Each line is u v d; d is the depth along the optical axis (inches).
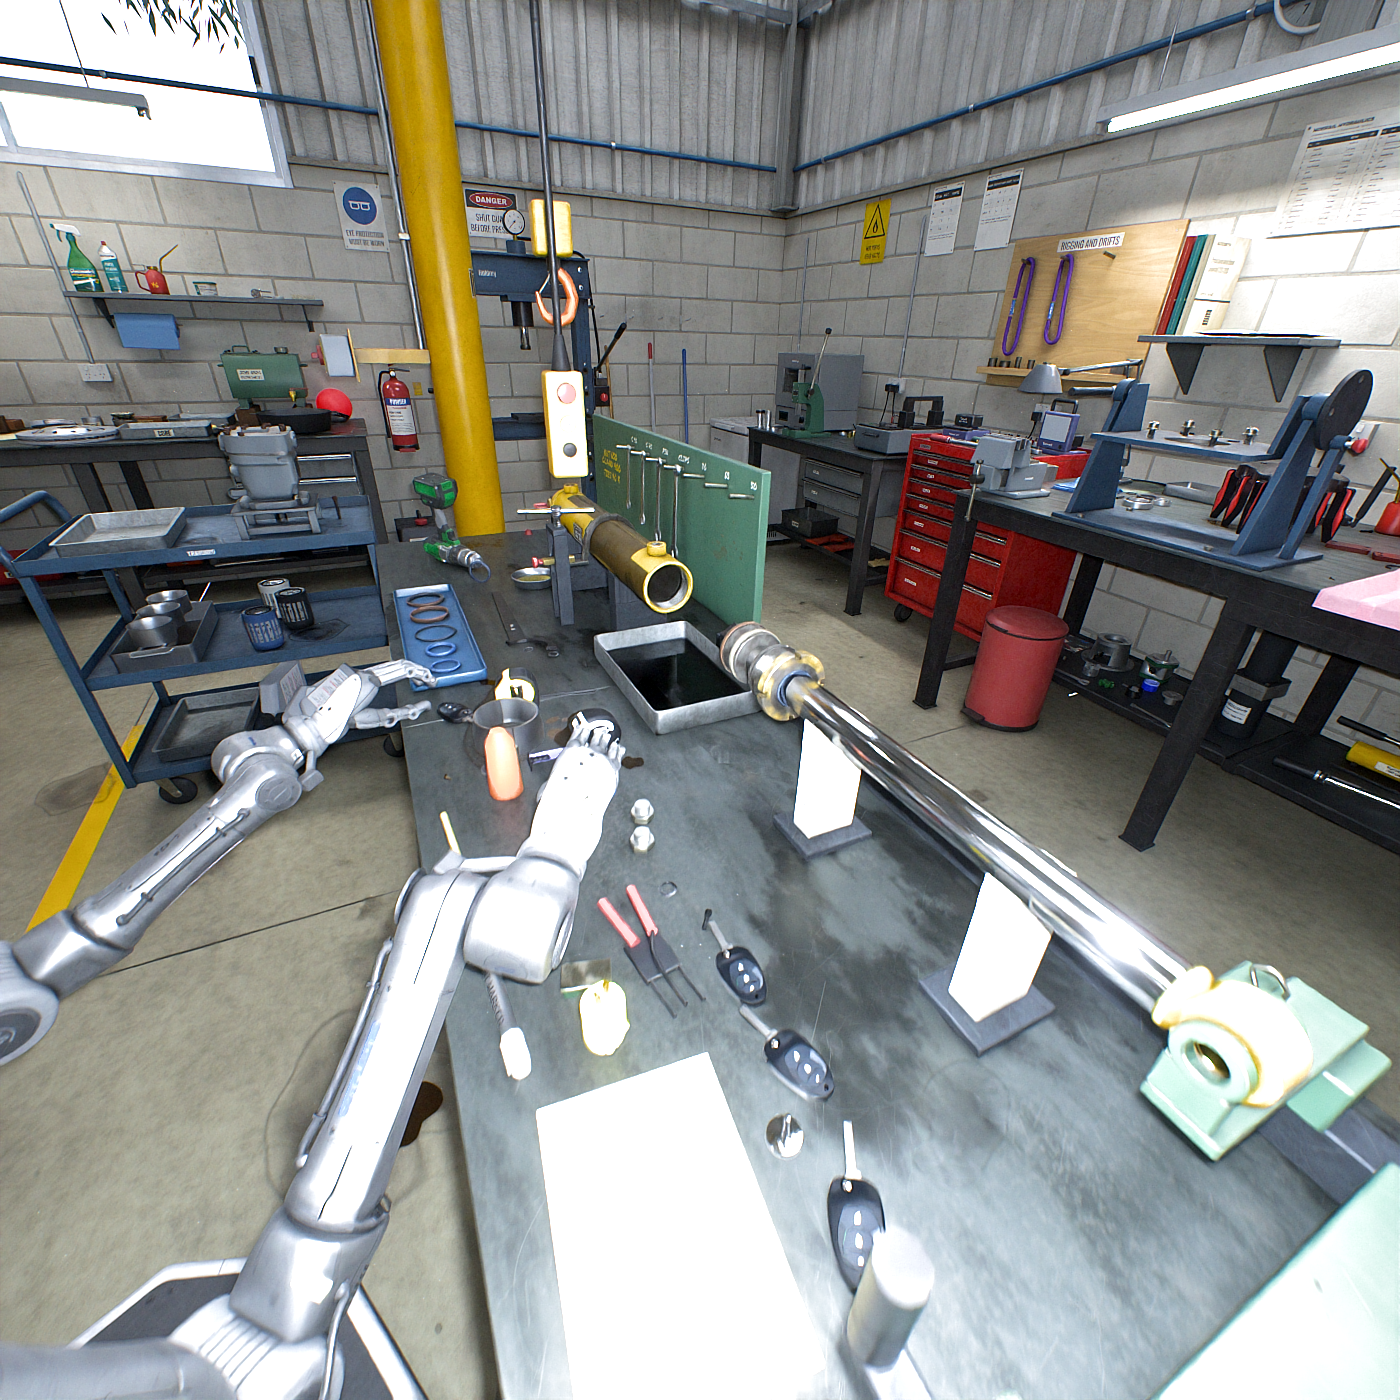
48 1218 43.87
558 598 53.29
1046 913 19.73
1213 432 65.17
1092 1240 17.81
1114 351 105.06
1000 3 111.10
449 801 33.86
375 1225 18.59
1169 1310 16.53
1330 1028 18.67
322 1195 17.90
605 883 29.07
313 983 60.32
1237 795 89.27
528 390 165.07
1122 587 112.30
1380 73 72.91
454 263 73.56
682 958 25.66
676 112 151.30
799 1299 16.51
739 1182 18.79
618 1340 15.75
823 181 158.20
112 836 76.87
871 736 26.81
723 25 148.39
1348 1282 14.92
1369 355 79.20
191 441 117.37
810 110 156.75
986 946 21.71
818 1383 15.24
